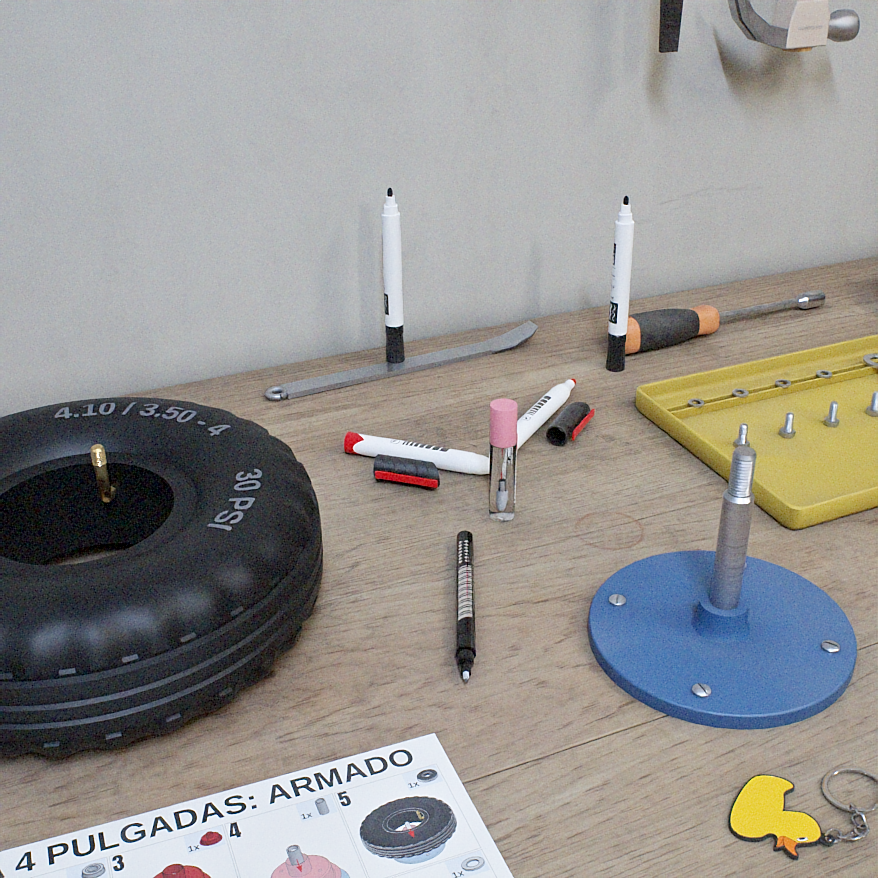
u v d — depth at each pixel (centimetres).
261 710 57.2
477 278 97.6
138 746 55.1
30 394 86.4
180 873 48.2
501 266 98.1
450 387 89.2
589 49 92.1
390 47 85.5
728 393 86.7
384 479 77.0
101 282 84.8
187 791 52.5
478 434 82.4
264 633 55.8
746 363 88.2
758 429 81.6
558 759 54.0
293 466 63.3
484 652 61.0
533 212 96.9
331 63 84.3
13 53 75.4
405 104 88.0
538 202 96.7
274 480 60.9
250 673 56.6
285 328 92.6
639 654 59.3
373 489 75.9
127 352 88.1
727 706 55.7
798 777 52.6
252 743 55.2
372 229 91.7
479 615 63.8
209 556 54.7
